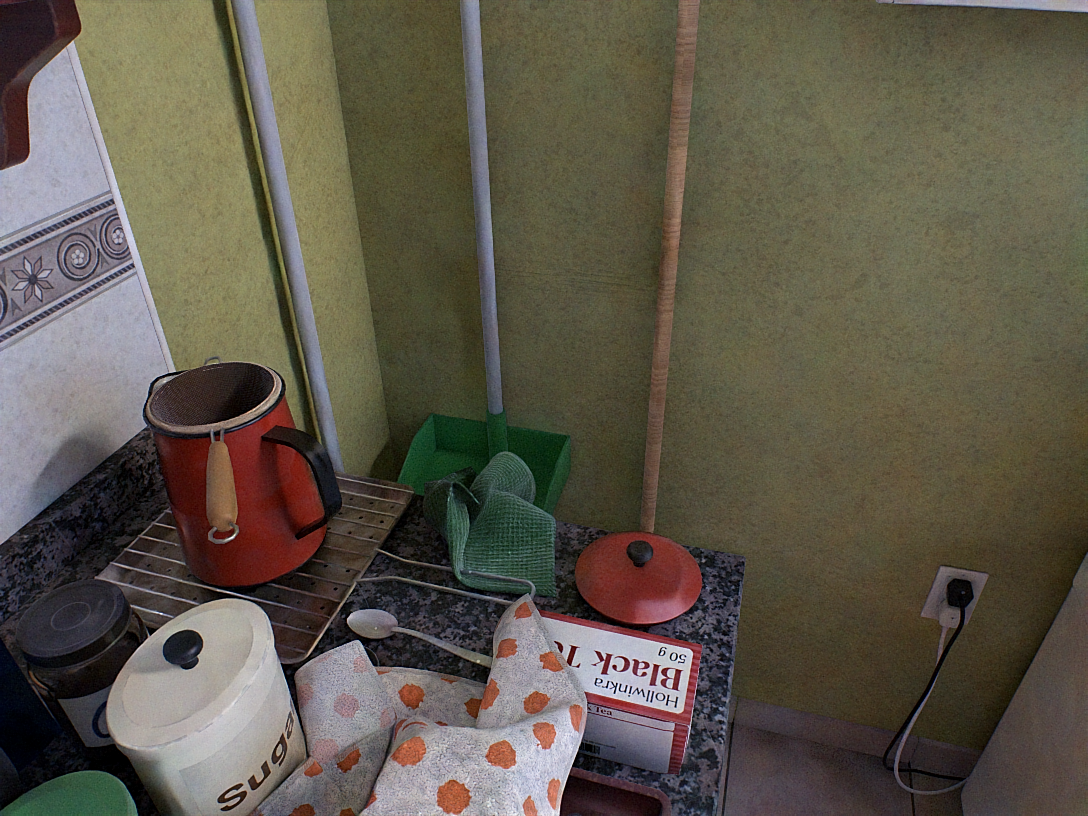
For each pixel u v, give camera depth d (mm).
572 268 1079
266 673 438
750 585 1306
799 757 1434
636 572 635
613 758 517
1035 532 1097
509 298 1134
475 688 565
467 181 1053
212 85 801
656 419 1127
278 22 888
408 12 952
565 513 1335
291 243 918
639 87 924
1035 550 1113
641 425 1191
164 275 778
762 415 1121
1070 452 1017
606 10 888
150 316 758
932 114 851
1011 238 897
